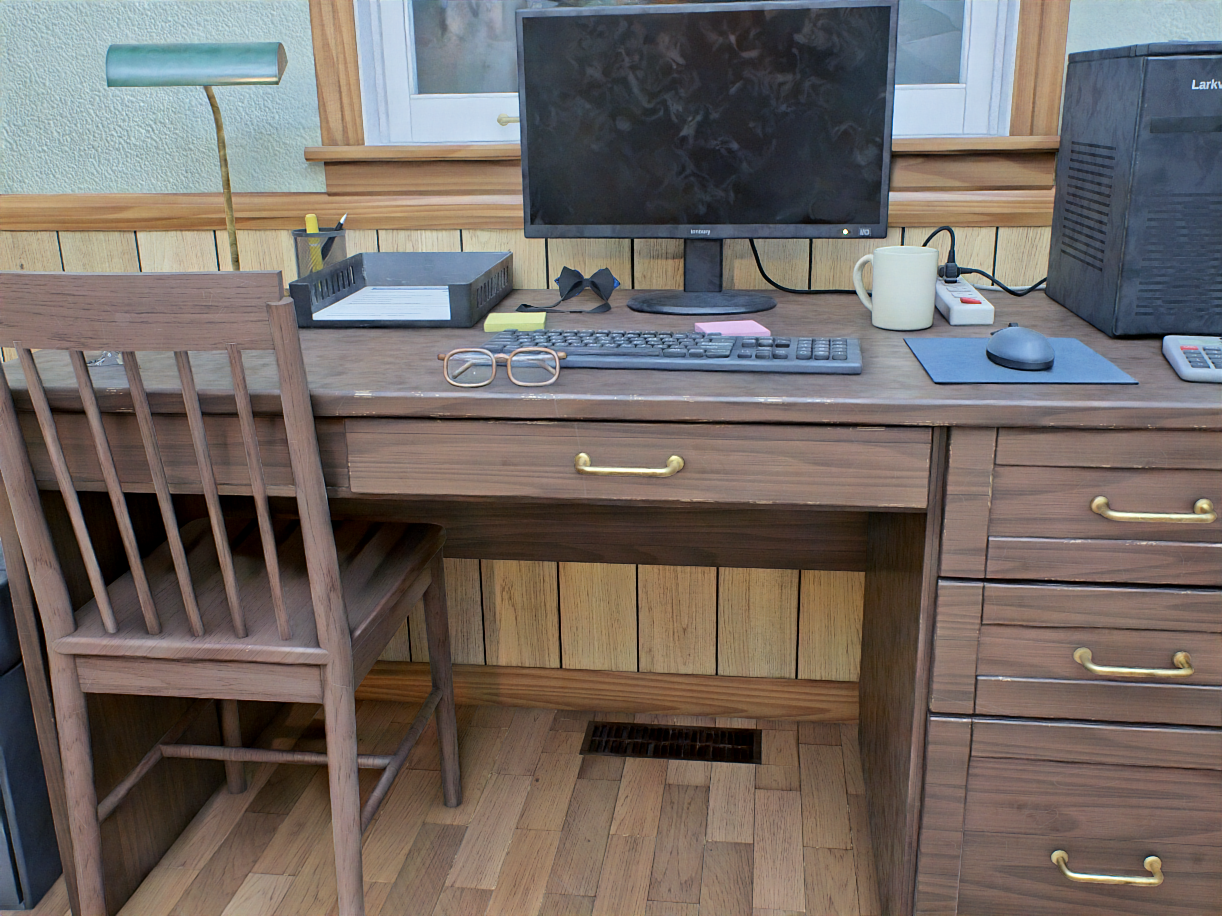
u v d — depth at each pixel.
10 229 1.927
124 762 1.570
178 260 1.911
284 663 1.304
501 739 1.968
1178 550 1.148
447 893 1.589
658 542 1.894
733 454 1.176
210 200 1.864
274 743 1.970
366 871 1.638
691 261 1.653
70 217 1.900
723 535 1.876
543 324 1.494
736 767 1.873
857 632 1.957
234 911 1.562
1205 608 1.162
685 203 1.598
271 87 1.805
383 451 1.225
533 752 1.927
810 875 1.611
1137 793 1.239
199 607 1.405
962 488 1.157
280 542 1.608
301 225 1.860
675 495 1.198
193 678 1.337
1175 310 1.351
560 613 2.019
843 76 1.516
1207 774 1.222
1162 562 1.153
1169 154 1.301
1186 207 1.316
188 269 1.914
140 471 1.292
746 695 2.006
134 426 1.276
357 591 1.442
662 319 1.554
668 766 1.879
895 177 1.716
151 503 1.623
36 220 1.912
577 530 1.906
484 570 2.011
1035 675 1.213
